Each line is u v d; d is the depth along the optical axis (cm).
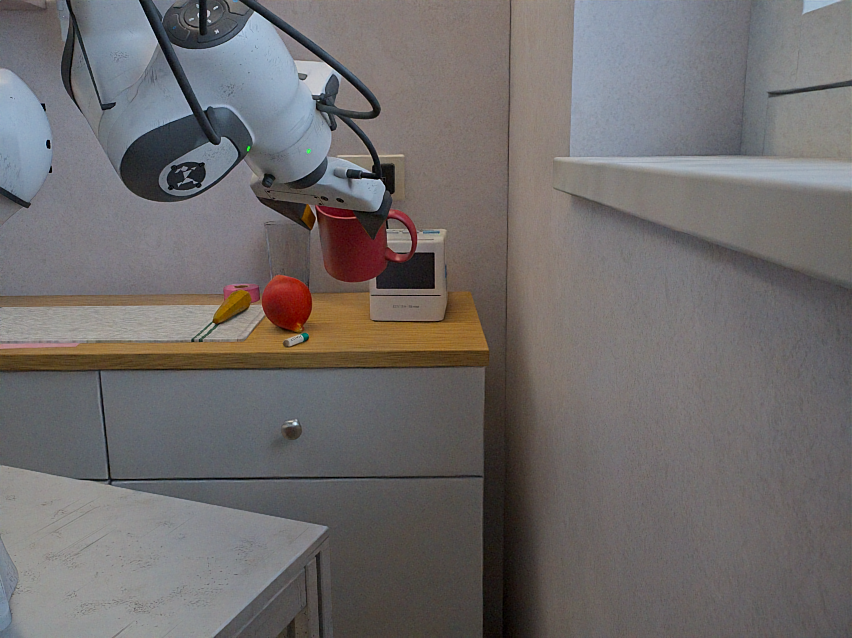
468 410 101.9
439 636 109.0
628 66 76.9
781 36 68.4
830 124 61.0
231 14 60.5
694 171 37.9
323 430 102.5
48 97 133.2
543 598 99.7
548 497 94.8
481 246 138.5
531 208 107.4
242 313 120.4
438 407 101.8
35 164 53.2
